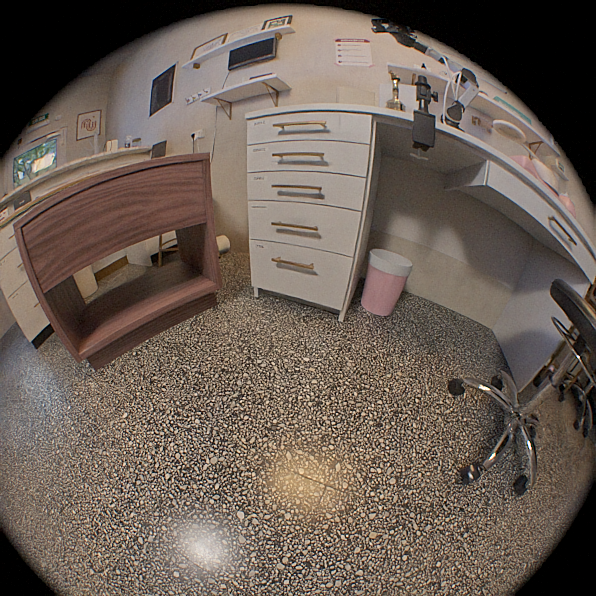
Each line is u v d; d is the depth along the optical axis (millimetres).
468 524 217
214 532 273
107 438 378
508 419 327
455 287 848
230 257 1286
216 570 208
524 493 186
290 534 283
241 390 537
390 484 349
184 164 400
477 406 474
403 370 600
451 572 131
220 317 775
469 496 274
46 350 582
